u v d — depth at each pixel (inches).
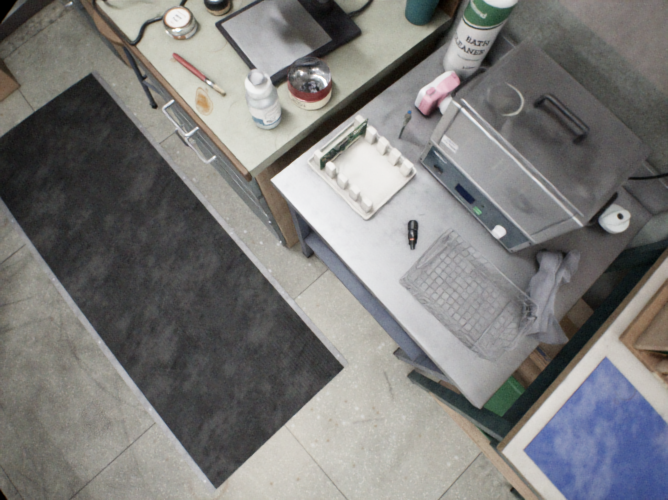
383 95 28.92
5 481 46.19
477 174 22.76
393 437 50.36
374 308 41.81
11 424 48.00
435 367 33.26
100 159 56.97
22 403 48.69
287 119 27.14
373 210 26.54
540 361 40.25
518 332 25.34
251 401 50.37
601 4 21.44
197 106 27.02
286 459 49.05
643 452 21.68
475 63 27.53
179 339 51.64
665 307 23.10
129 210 55.38
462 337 23.73
